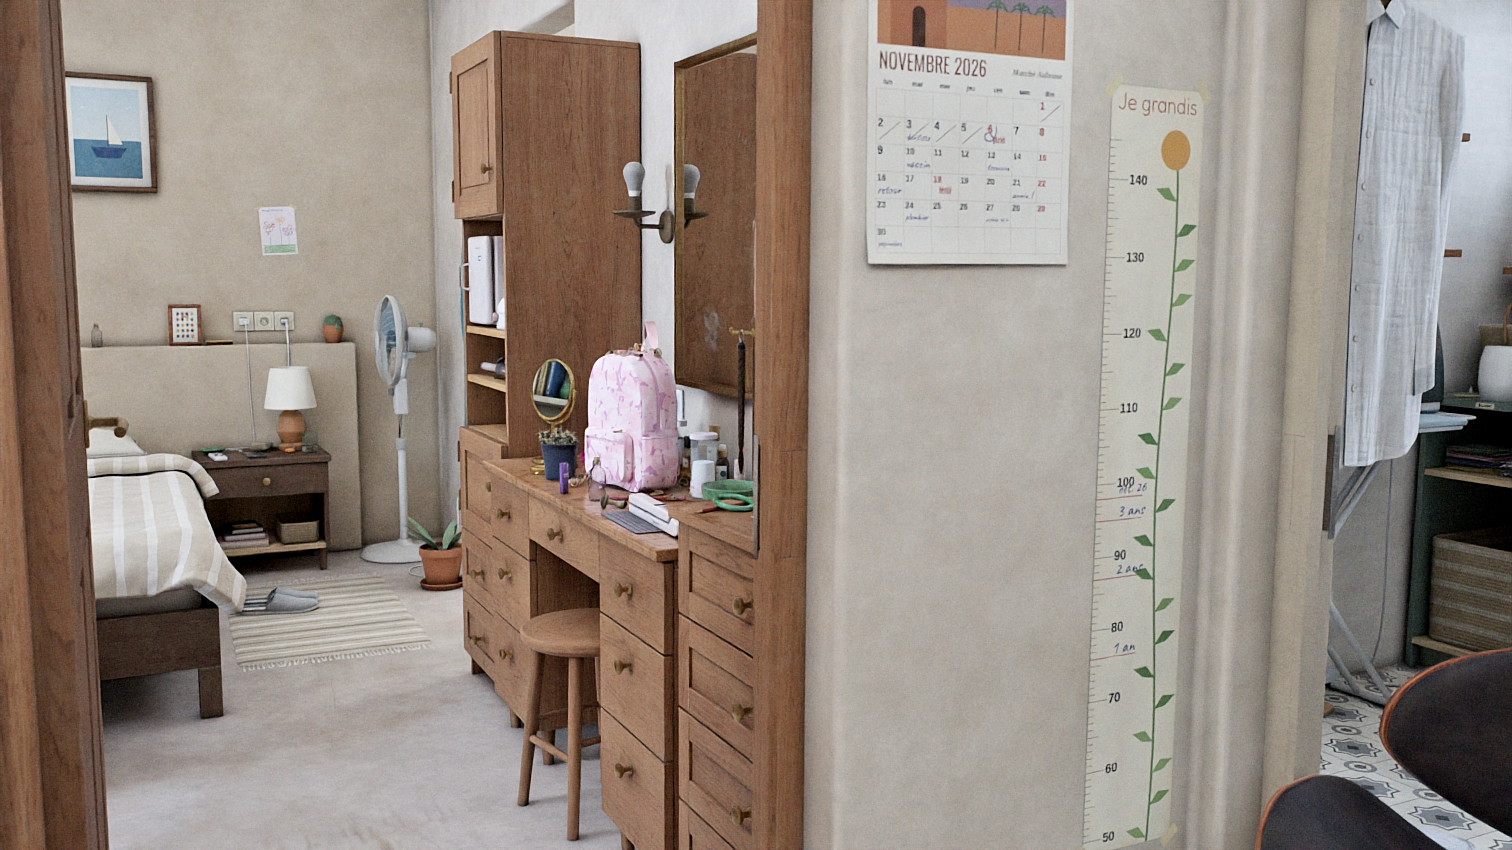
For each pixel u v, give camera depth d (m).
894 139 1.478
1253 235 1.690
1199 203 1.705
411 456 5.991
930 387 1.541
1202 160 1.699
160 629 3.531
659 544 2.414
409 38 5.779
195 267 5.484
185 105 5.397
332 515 5.741
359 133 5.727
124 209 5.337
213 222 5.496
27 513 1.259
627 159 3.579
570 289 3.546
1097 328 1.649
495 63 3.385
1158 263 1.683
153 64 5.326
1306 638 1.744
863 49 1.448
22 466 1.253
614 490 3.008
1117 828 1.763
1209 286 1.730
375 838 2.858
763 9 1.502
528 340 3.508
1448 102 2.065
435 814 2.986
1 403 1.172
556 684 3.253
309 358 5.622
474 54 3.553
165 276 5.435
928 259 1.513
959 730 1.619
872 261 1.477
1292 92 1.691
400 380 5.578
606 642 2.692
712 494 2.642
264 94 5.532
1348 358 2.030
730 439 3.161
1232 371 1.724
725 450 3.058
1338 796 1.712
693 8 3.235
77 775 1.305
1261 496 1.749
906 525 1.547
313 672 4.034
